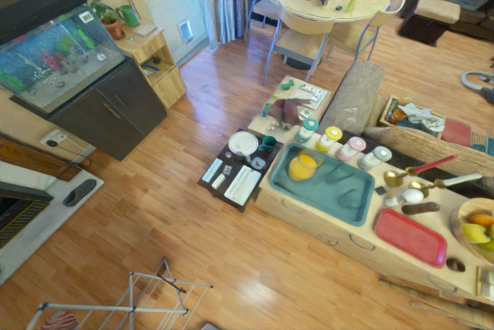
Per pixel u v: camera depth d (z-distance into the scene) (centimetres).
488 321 71.7
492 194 86.9
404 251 68.5
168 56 159.2
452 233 73.9
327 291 128.2
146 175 160.8
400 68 233.3
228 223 145.6
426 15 233.9
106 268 129.9
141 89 142.7
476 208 75.3
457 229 68.2
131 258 133.1
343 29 186.3
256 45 244.3
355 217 74.8
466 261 69.6
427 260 69.0
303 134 85.3
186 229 142.7
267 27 262.9
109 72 117.7
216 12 208.9
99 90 116.5
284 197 78.1
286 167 83.7
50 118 101.3
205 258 134.6
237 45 243.0
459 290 72.6
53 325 51.0
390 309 124.9
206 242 139.2
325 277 131.8
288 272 132.4
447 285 74.8
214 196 145.9
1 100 105.6
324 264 135.3
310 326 119.6
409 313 124.2
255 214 149.3
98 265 130.6
